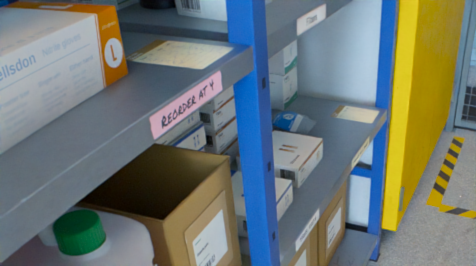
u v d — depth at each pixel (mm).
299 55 1407
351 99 1439
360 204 1640
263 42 641
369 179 1576
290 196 1002
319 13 789
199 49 606
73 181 403
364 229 1707
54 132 441
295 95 1377
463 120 2357
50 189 383
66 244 502
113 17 502
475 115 2538
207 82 550
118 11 736
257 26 617
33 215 373
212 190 713
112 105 484
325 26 1337
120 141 445
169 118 502
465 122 2347
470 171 2131
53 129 445
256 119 684
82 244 506
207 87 552
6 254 357
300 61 1417
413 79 1378
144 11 735
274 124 1217
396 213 1620
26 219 367
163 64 566
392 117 1434
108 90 511
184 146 934
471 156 2228
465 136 2369
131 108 479
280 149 1081
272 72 1278
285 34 698
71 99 474
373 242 1588
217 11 695
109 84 520
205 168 763
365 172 1510
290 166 1030
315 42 1371
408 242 1759
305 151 1077
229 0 597
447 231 1814
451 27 1813
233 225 799
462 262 1690
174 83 526
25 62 413
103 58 503
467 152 2254
